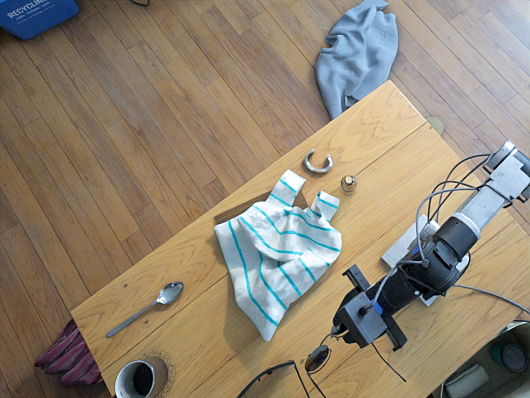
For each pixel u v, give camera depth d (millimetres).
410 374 1234
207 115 2256
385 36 2306
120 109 2284
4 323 2027
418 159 1395
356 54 2247
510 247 1313
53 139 2253
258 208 1308
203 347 1273
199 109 2267
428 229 1156
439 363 1238
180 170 2182
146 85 2316
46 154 2233
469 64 2277
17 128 2277
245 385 1243
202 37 2382
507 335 1925
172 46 2374
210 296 1308
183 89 2302
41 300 2045
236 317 1290
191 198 2141
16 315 2033
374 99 1457
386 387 1228
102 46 2388
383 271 1307
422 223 1325
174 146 2218
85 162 2213
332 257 1282
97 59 2368
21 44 2408
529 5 2356
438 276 890
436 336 1256
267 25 2387
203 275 1325
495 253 1310
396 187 1373
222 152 2199
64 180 2193
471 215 943
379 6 2316
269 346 1266
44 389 1949
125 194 2160
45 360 1873
